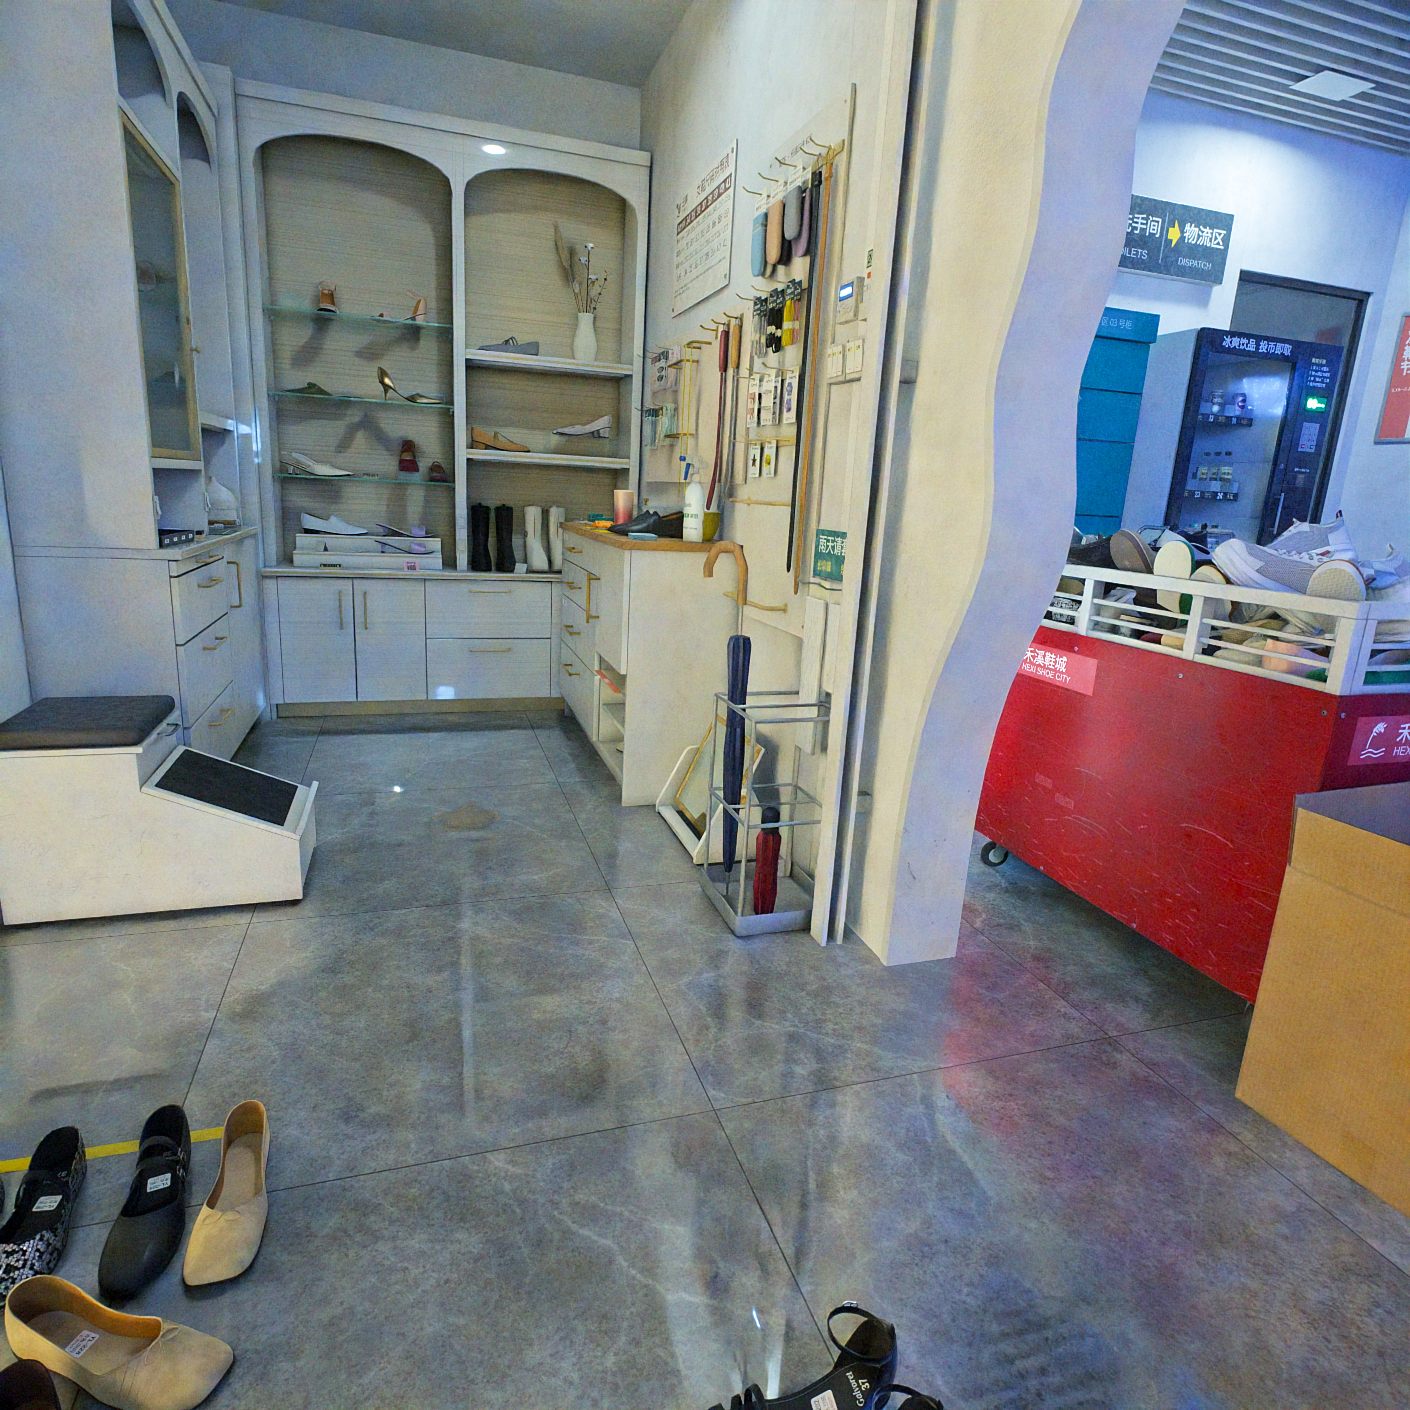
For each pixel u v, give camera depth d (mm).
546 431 3768
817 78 2054
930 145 1618
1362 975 1277
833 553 1934
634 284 3521
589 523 3384
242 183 3014
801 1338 1010
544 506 3841
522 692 3659
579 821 2532
